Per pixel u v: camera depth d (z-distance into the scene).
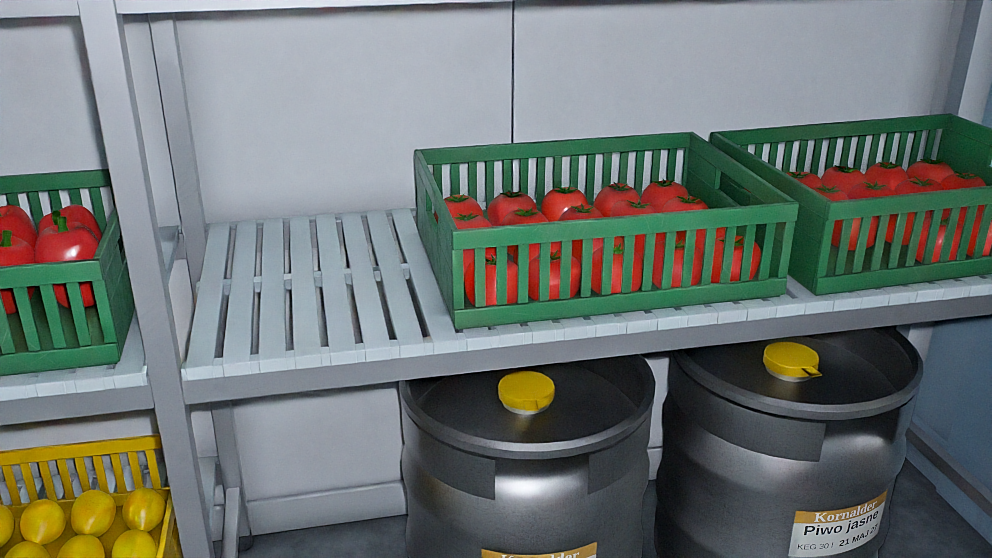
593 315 1.043
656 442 1.676
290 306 1.407
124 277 1.007
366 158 1.333
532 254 1.088
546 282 1.011
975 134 1.330
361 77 1.282
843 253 1.071
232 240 1.304
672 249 1.027
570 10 1.304
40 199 1.260
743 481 1.280
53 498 1.323
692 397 1.313
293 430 1.502
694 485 1.357
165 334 0.917
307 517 1.567
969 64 1.478
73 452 1.297
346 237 1.255
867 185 1.273
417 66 1.292
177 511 1.009
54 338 0.920
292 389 0.979
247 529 1.512
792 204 1.032
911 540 1.548
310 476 1.547
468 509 1.190
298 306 1.067
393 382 1.503
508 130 1.361
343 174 1.336
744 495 1.295
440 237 1.049
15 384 0.912
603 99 1.371
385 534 1.563
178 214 1.309
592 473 1.161
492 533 1.183
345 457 1.546
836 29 1.403
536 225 0.976
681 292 1.050
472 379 1.373
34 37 1.172
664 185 1.271
